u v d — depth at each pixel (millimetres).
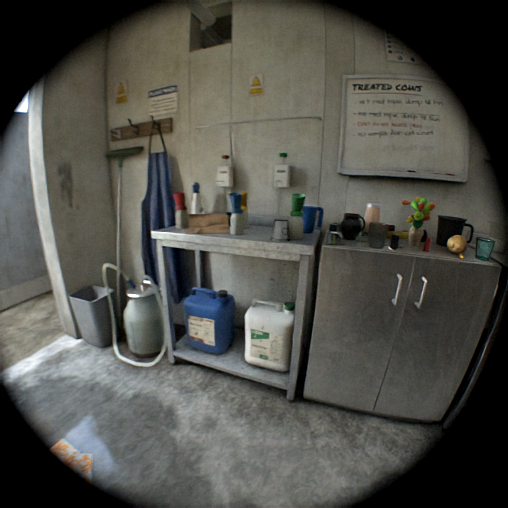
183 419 1147
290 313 1302
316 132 1241
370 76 1050
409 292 891
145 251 1808
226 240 1113
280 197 1410
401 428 1048
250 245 1073
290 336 1257
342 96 1127
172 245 1259
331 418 1150
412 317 909
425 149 1055
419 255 860
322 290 1025
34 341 1660
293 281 1520
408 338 935
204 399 1277
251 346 1344
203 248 1191
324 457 950
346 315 1014
